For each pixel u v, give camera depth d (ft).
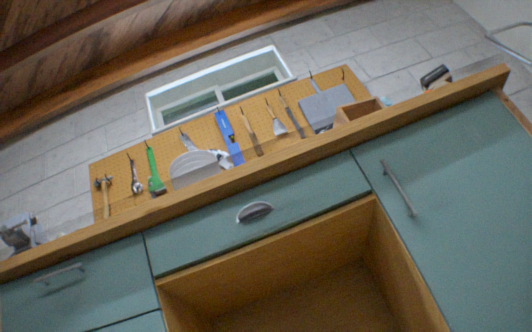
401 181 3.106
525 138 3.114
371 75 6.214
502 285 2.487
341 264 4.357
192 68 6.978
